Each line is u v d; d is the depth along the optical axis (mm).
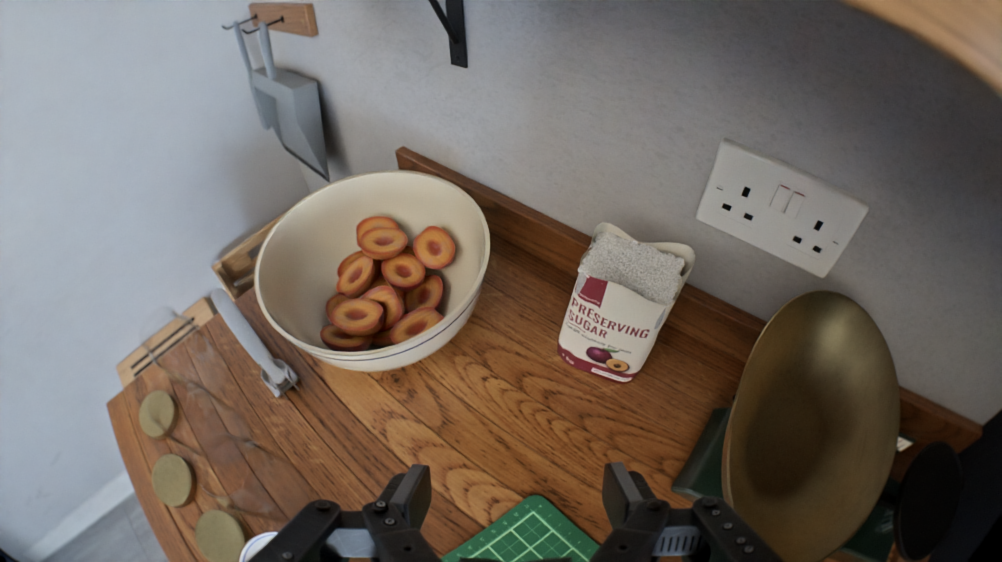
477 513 261
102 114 551
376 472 291
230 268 918
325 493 268
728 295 349
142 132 651
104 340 647
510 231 508
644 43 288
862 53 168
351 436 319
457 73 449
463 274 443
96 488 560
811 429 187
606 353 328
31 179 423
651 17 272
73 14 411
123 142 616
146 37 581
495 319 430
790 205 251
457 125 499
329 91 694
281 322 339
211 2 676
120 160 621
